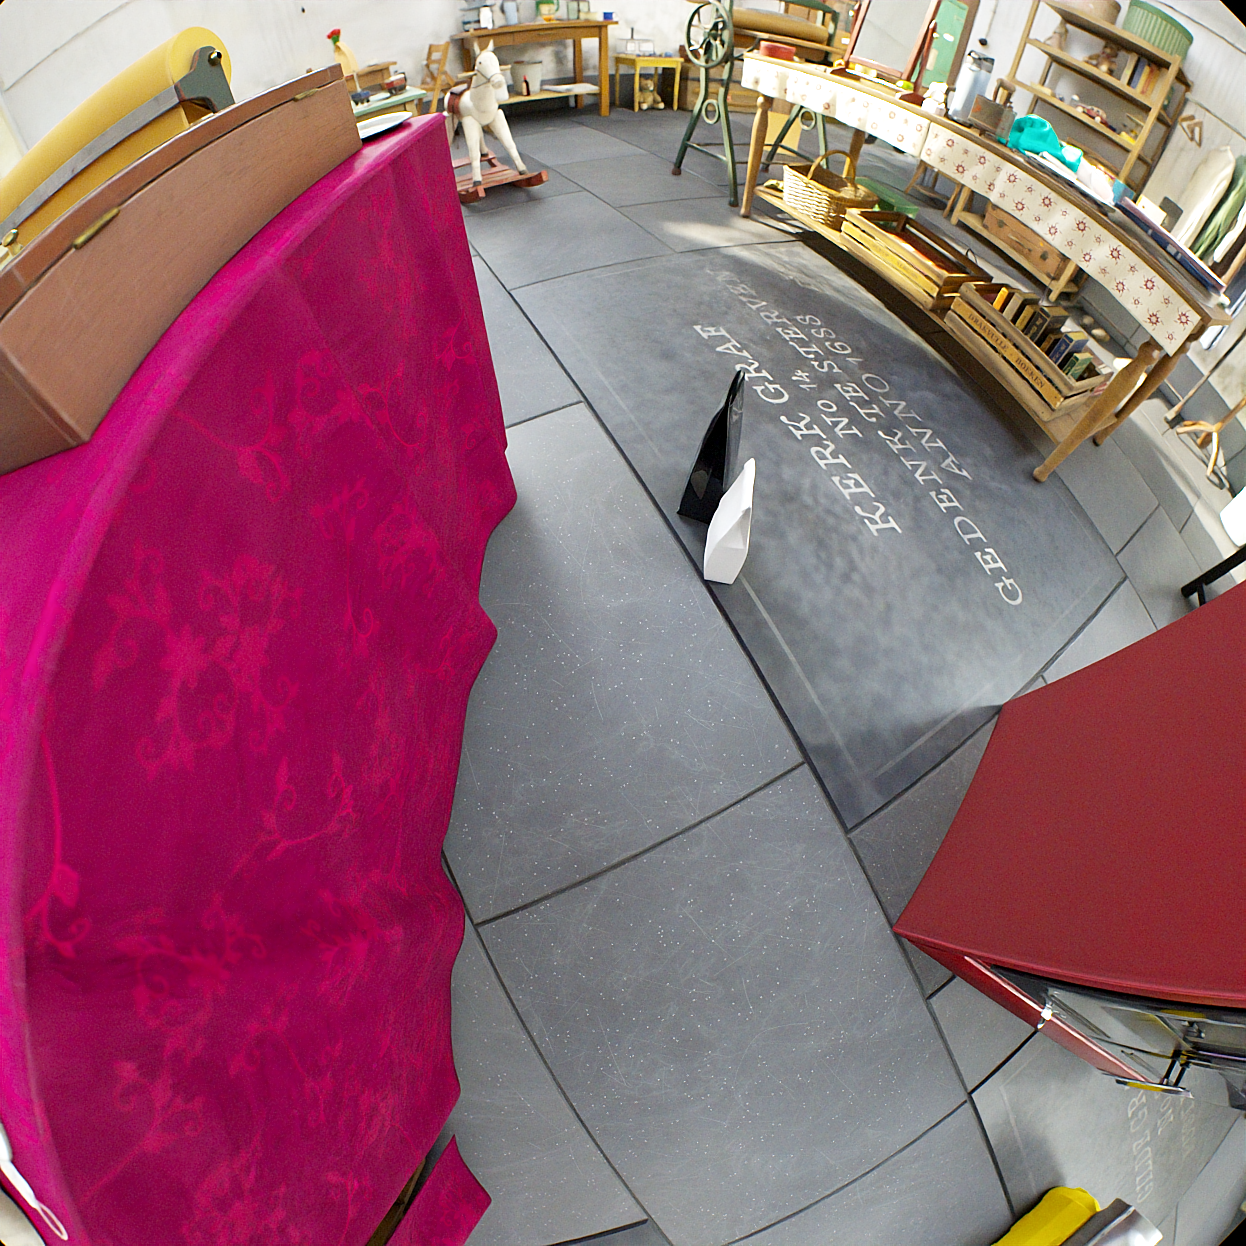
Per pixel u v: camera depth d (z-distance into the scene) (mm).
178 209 170
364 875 453
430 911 549
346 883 415
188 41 162
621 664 914
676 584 979
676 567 994
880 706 878
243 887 262
